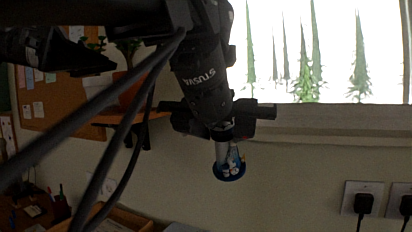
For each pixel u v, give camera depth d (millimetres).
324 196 409
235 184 504
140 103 101
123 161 675
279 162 447
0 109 1105
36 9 72
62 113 792
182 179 574
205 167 534
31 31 247
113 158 85
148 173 630
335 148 388
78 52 250
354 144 352
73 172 854
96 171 79
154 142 598
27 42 192
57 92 791
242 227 513
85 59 254
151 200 645
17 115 1126
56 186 979
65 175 900
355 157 370
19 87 1013
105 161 82
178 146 562
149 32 167
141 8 115
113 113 483
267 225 480
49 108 846
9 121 1196
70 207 920
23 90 985
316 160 409
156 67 114
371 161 355
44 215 830
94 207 702
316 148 406
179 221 607
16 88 1030
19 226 722
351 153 373
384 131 359
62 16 92
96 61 258
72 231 65
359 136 347
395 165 332
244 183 492
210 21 167
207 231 556
